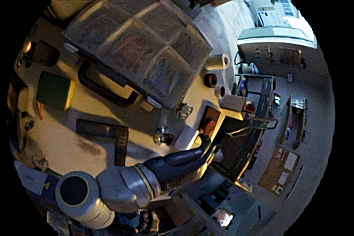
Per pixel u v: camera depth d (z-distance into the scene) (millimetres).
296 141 593
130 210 74
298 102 642
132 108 200
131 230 72
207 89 302
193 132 256
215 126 367
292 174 461
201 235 862
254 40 1147
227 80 1567
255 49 1244
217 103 351
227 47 1377
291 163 579
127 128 194
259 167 1079
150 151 252
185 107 239
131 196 71
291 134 784
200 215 1262
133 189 79
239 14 1461
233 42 1460
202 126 320
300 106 596
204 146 150
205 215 1259
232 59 1535
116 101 149
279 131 1028
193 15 266
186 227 1198
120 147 200
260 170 1027
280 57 856
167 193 355
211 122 329
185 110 242
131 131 211
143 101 172
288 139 812
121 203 63
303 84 620
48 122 95
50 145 100
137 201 74
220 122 400
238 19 1456
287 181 482
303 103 538
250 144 992
